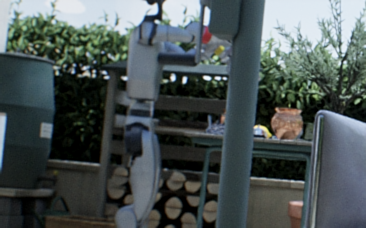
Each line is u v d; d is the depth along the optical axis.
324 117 1.952
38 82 5.493
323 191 1.937
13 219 5.324
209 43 3.688
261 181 5.680
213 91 6.375
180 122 5.546
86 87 6.355
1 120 4.444
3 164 5.341
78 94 6.477
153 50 3.652
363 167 2.022
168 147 5.750
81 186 5.832
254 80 1.813
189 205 5.501
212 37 3.680
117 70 5.377
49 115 5.579
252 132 1.813
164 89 6.305
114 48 6.598
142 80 3.645
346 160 1.976
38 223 5.661
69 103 6.354
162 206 5.718
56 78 6.393
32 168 5.464
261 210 5.693
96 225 4.899
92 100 6.251
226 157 1.792
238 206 1.784
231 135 1.793
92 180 5.827
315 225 1.934
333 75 5.293
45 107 5.521
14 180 5.381
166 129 5.396
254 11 1.815
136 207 3.549
